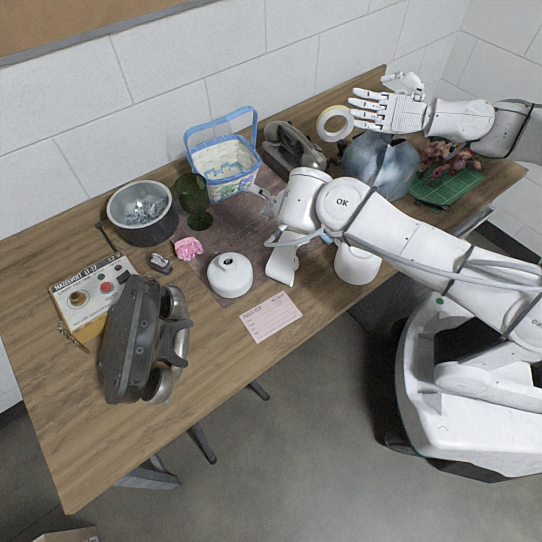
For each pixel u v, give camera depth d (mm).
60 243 958
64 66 726
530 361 1179
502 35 1389
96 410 722
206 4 815
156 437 693
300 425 1410
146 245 919
